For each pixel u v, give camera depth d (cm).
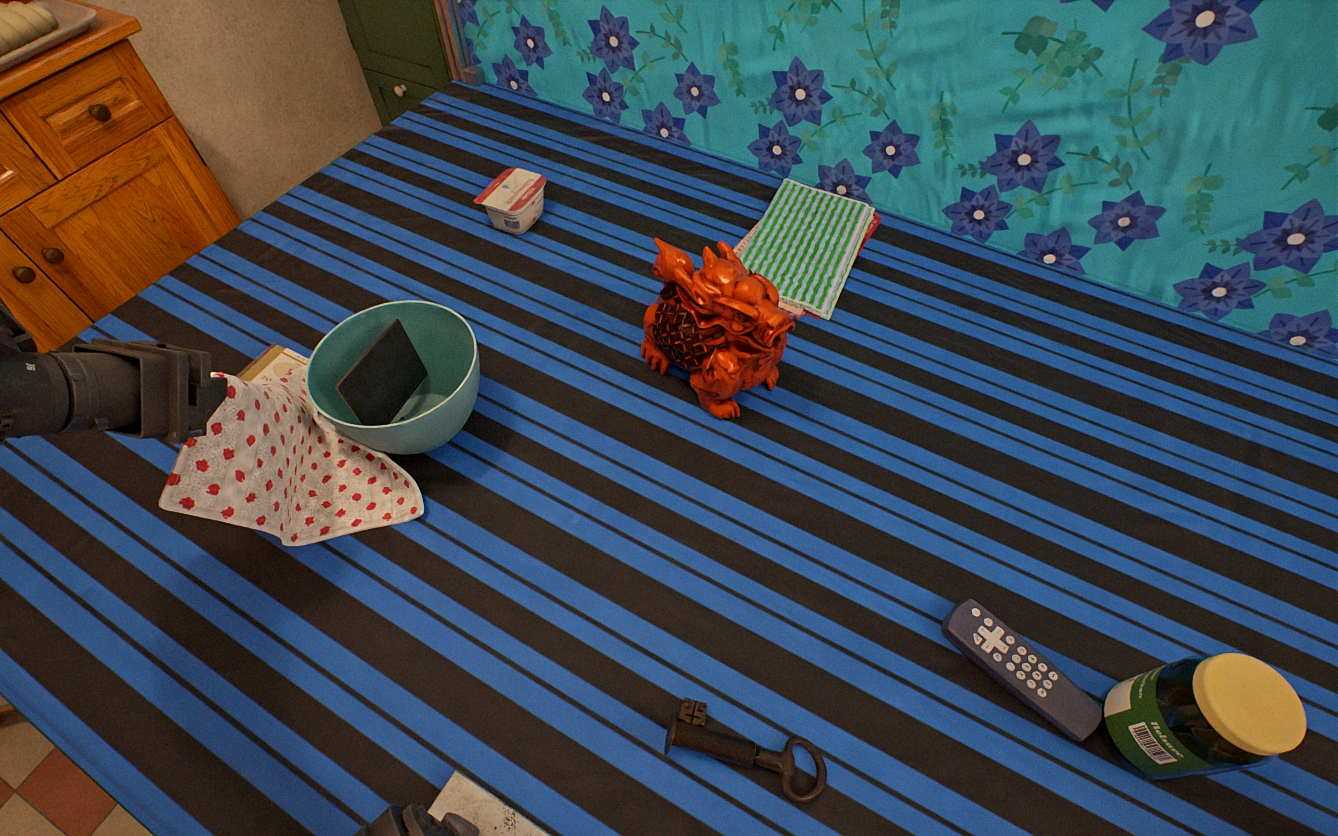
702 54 100.2
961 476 75.4
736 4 92.1
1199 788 56.9
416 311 75.2
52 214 127.5
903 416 80.4
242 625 64.3
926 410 80.9
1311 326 85.1
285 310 89.6
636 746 58.5
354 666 62.2
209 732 58.5
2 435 40.0
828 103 96.0
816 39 90.2
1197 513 72.9
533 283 93.2
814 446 77.6
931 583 67.8
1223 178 78.3
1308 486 75.1
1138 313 91.4
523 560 68.8
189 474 54.3
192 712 59.5
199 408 50.4
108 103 129.1
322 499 72.1
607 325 88.6
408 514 70.9
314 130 216.9
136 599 65.6
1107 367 85.4
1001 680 60.8
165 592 66.1
